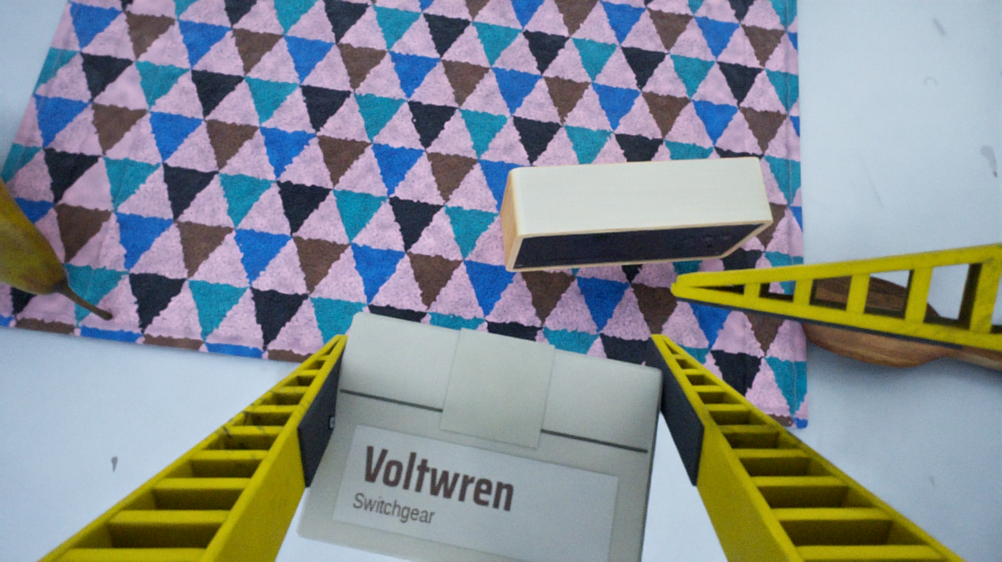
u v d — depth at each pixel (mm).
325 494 141
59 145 386
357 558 340
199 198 385
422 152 408
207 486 103
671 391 142
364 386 148
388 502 140
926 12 488
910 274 104
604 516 138
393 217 393
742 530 103
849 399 393
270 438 119
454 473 141
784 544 89
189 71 408
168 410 352
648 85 439
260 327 366
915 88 466
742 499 103
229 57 414
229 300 369
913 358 389
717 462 114
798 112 445
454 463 142
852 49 471
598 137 424
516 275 390
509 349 149
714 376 141
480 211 400
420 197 399
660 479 368
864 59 469
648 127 430
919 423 393
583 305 389
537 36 442
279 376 363
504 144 415
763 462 111
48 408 347
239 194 388
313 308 372
